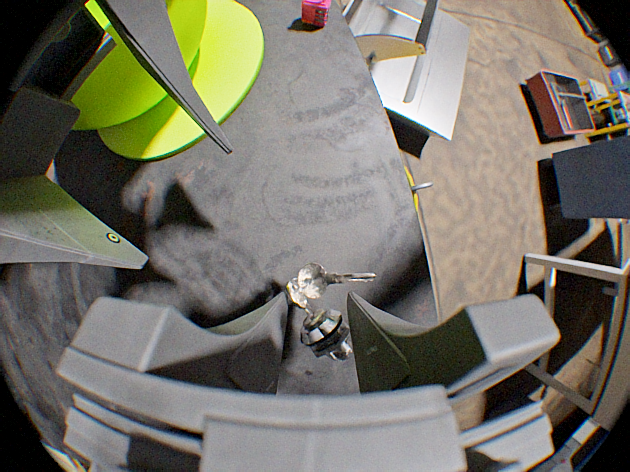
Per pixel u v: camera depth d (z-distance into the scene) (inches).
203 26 5.84
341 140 8.90
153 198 8.52
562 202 40.40
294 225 9.02
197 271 8.88
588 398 60.36
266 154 8.75
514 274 46.62
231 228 8.86
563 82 39.57
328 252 9.18
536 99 40.16
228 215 8.82
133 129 7.80
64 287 8.33
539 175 45.49
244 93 8.24
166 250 8.72
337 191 9.04
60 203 2.61
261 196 8.86
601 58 46.34
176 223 8.68
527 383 50.85
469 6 40.79
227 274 8.97
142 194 8.46
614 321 20.33
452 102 34.04
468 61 42.08
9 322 7.80
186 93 2.53
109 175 8.23
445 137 34.51
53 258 2.03
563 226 47.34
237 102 8.23
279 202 8.92
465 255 45.08
